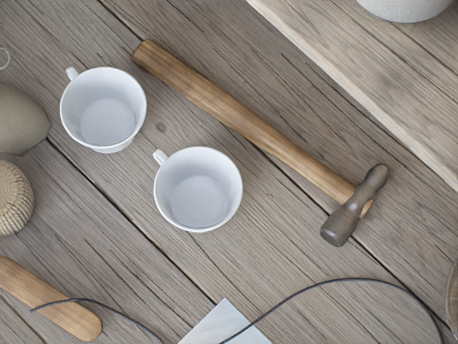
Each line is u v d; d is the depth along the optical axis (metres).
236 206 1.266
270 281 1.325
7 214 1.275
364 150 1.364
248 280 1.325
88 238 1.339
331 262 1.330
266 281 1.325
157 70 1.369
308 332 1.309
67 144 1.369
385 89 0.853
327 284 1.323
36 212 1.348
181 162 1.297
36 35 1.405
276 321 1.313
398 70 0.857
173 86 1.368
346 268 1.328
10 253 1.336
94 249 1.336
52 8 1.414
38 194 1.354
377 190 1.351
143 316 1.315
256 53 1.396
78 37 1.404
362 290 1.321
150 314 1.316
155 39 1.402
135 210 1.348
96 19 1.410
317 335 1.308
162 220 1.344
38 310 1.285
